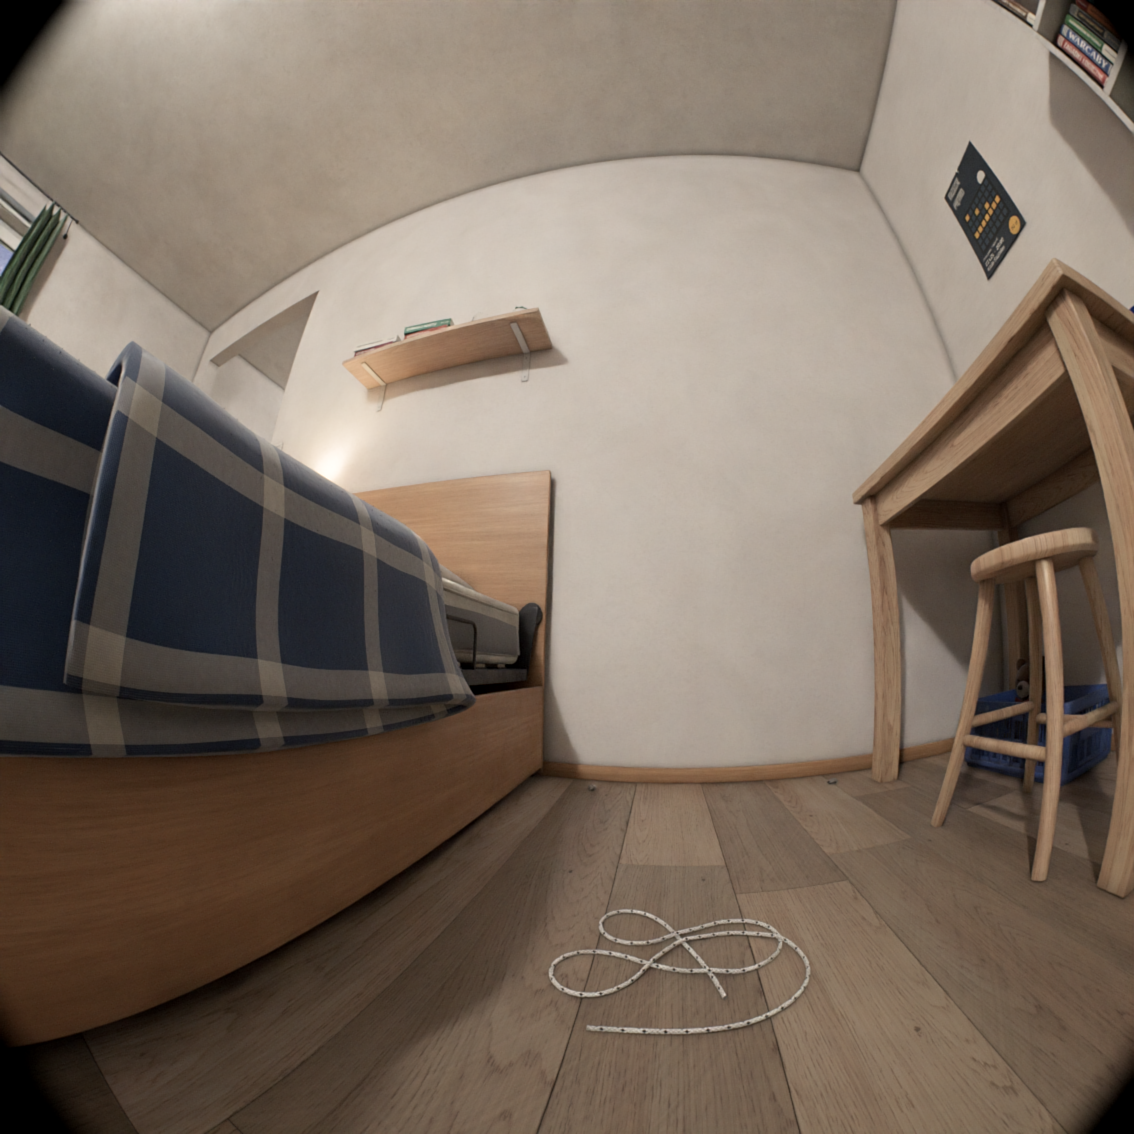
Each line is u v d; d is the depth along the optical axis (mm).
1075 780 361
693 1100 163
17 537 79
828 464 1182
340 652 378
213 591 234
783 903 435
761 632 1142
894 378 1174
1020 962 130
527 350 1469
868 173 1294
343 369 1726
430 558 649
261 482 309
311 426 1702
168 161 897
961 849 395
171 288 1769
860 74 853
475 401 1496
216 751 217
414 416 1550
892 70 720
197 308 2076
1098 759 341
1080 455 487
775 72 1023
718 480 1251
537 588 1268
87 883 83
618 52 1081
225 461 262
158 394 189
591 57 1113
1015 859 288
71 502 128
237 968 186
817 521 1161
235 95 807
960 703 936
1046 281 225
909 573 1060
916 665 1005
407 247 1831
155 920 129
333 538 405
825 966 285
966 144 574
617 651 1221
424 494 1420
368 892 396
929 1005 163
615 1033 249
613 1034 248
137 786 154
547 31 985
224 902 202
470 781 713
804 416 1226
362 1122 113
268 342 2720
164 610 183
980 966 166
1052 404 405
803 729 1061
